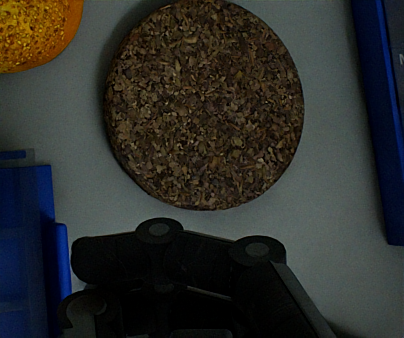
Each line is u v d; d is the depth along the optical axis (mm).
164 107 415
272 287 234
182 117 418
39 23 376
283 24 456
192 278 258
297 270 449
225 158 424
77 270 265
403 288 470
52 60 411
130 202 420
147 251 264
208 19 426
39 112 408
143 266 264
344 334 456
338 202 460
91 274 263
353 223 462
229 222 437
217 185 421
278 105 436
